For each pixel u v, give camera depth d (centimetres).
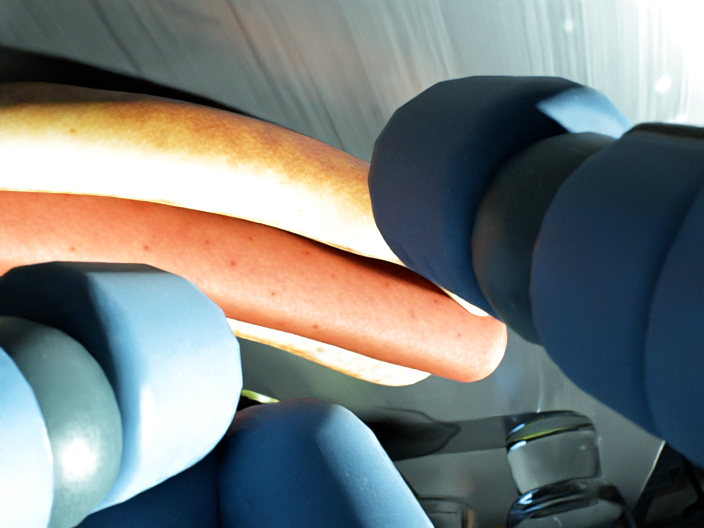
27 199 10.4
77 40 11.1
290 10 11.1
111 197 11.2
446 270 6.0
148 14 10.9
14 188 9.5
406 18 11.3
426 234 6.1
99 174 9.9
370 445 7.8
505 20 11.4
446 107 6.2
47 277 5.5
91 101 10.2
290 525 6.7
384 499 7.1
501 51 12.0
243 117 11.7
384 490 7.2
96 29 11.0
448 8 11.2
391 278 13.0
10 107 9.6
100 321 5.3
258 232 12.2
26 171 9.5
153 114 10.5
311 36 11.6
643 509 466.4
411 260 7.0
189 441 6.1
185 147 10.4
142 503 6.6
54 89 10.3
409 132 6.6
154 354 5.5
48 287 5.4
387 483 7.4
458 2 11.1
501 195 5.1
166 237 11.3
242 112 12.9
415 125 6.5
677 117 13.5
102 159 9.9
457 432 27.7
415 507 7.4
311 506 6.8
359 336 12.7
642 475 37.8
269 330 14.0
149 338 5.6
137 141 10.1
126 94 10.7
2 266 10.3
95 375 5.0
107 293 5.5
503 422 27.2
